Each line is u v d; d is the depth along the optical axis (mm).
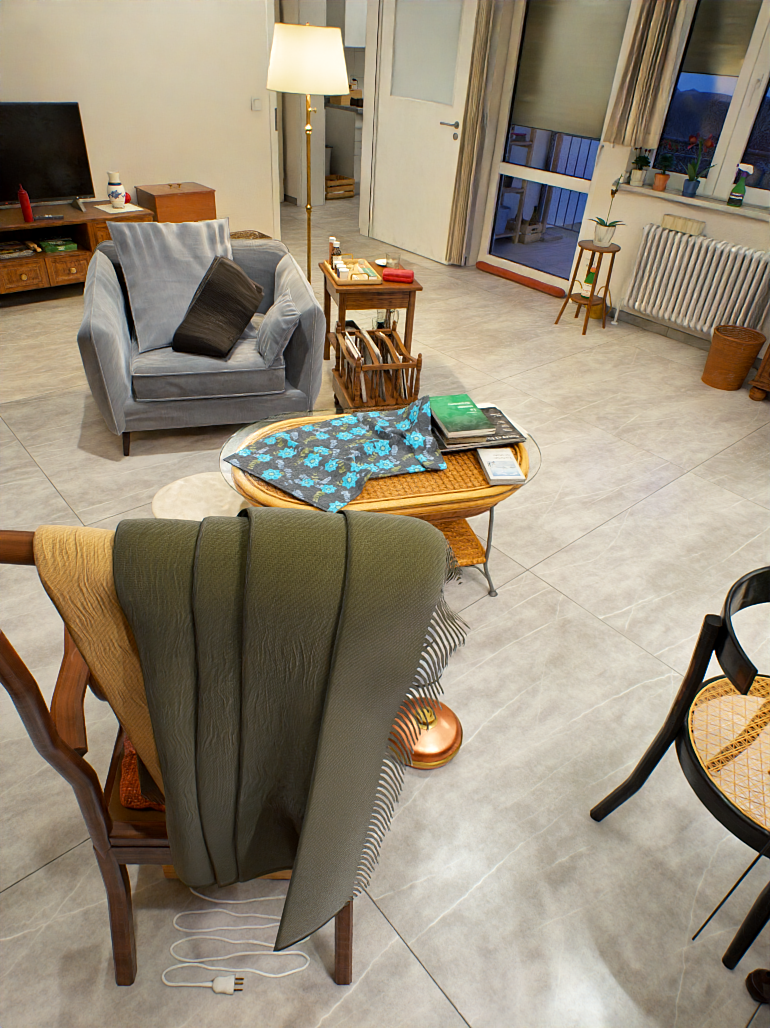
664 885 1563
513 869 1572
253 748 788
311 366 2883
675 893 1550
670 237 4207
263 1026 1296
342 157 7774
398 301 3441
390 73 5446
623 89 4089
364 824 871
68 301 4456
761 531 2765
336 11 7062
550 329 4582
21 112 3945
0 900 1450
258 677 713
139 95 4508
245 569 650
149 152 4723
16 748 1750
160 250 2912
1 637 761
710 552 2626
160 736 755
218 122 4930
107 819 1124
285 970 1376
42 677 1940
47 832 1576
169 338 2846
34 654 2007
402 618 692
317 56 3118
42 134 4066
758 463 3231
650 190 4303
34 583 2255
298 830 891
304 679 711
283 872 1494
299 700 730
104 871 1195
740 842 1660
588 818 1688
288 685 720
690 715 1407
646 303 4520
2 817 1599
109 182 4384
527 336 4445
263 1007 1321
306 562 644
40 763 1719
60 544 658
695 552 2620
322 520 663
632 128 4096
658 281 4370
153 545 653
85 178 4334
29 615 2135
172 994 1330
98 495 2688
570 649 2158
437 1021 1320
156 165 4795
